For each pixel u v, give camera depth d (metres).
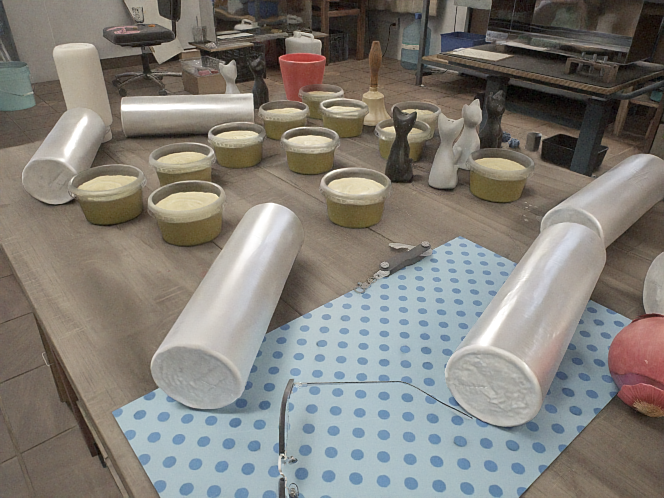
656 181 0.681
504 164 0.781
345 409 0.423
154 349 0.485
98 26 4.566
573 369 0.465
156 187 0.795
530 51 2.254
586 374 0.459
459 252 0.635
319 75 1.166
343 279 0.587
